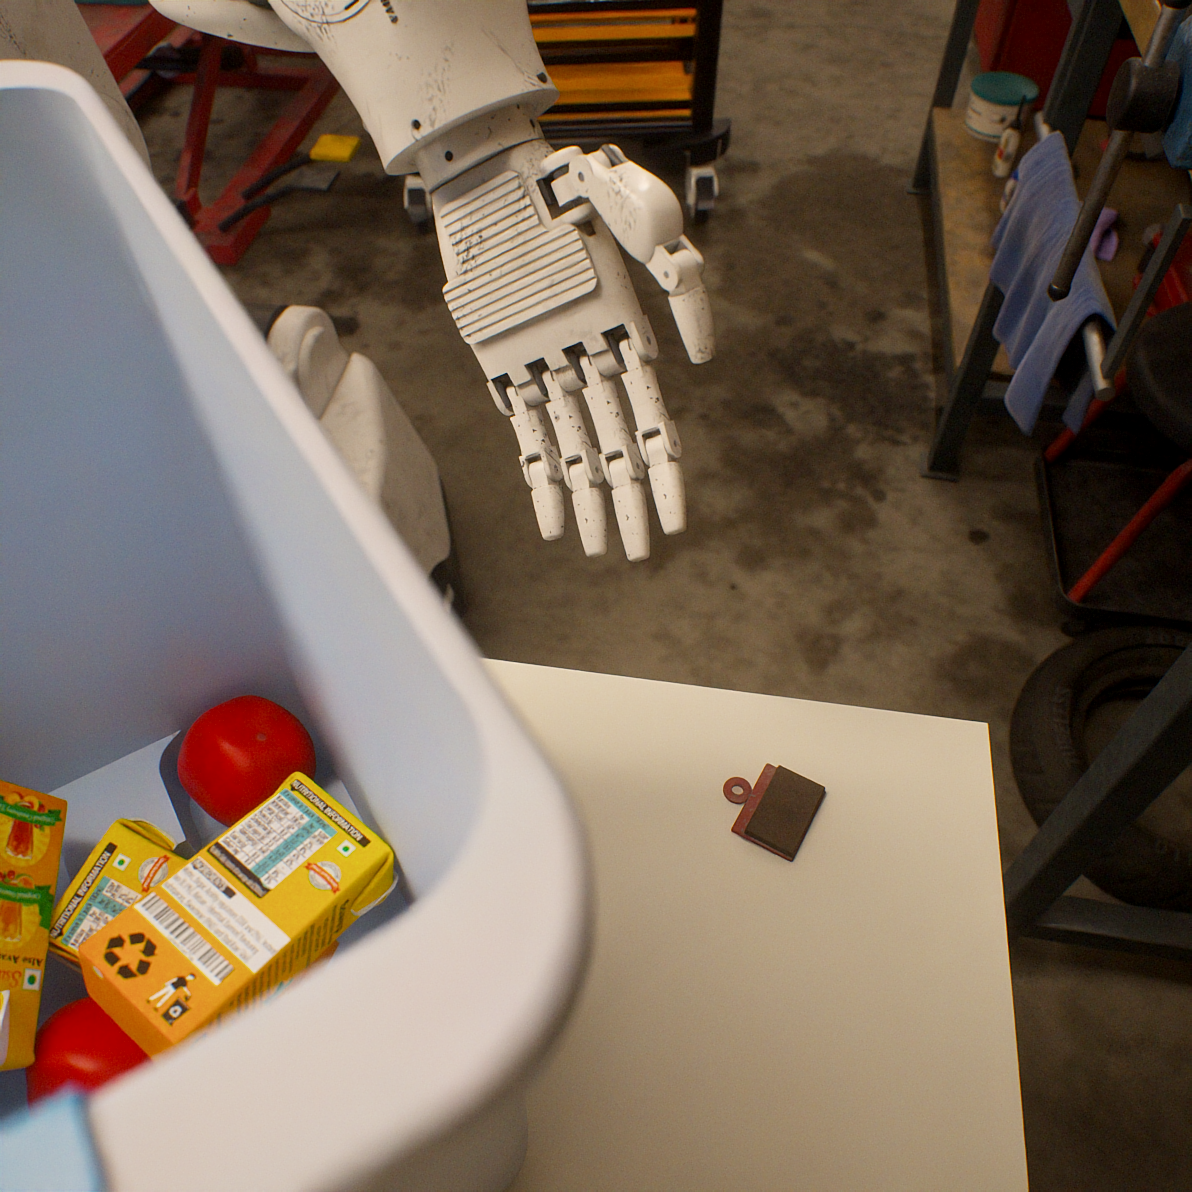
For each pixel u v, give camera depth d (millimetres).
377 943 124
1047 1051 1124
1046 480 1574
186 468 384
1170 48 580
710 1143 408
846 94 2562
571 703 542
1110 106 583
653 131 2060
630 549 427
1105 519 1521
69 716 439
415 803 257
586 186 373
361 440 1221
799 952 456
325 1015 119
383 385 1343
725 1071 425
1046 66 2154
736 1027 436
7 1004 351
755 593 1544
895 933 461
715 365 1886
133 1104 113
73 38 747
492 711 145
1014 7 2096
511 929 125
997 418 1784
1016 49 2139
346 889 371
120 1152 110
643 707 540
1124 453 1571
